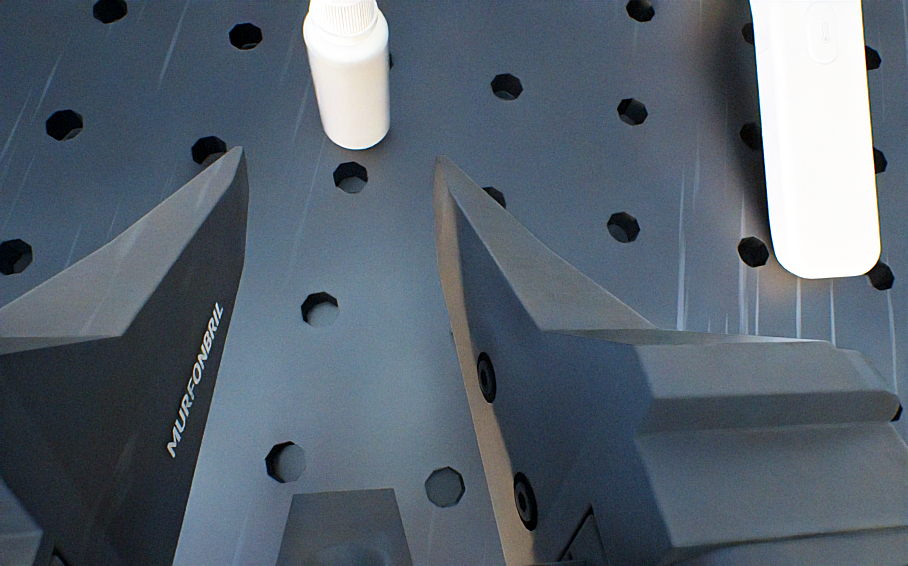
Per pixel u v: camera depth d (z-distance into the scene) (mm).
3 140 214
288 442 200
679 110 250
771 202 231
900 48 273
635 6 269
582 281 90
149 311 76
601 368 65
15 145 214
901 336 232
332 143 228
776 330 227
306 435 198
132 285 77
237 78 231
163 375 82
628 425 60
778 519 55
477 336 104
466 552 194
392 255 219
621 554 61
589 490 69
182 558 184
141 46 230
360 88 192
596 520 67
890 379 227
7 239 205
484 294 98
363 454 198
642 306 224
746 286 231
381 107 209
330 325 209
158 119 223
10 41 225
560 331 77
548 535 83
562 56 251
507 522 99
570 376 72
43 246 205
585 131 242
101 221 210
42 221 208
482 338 101
